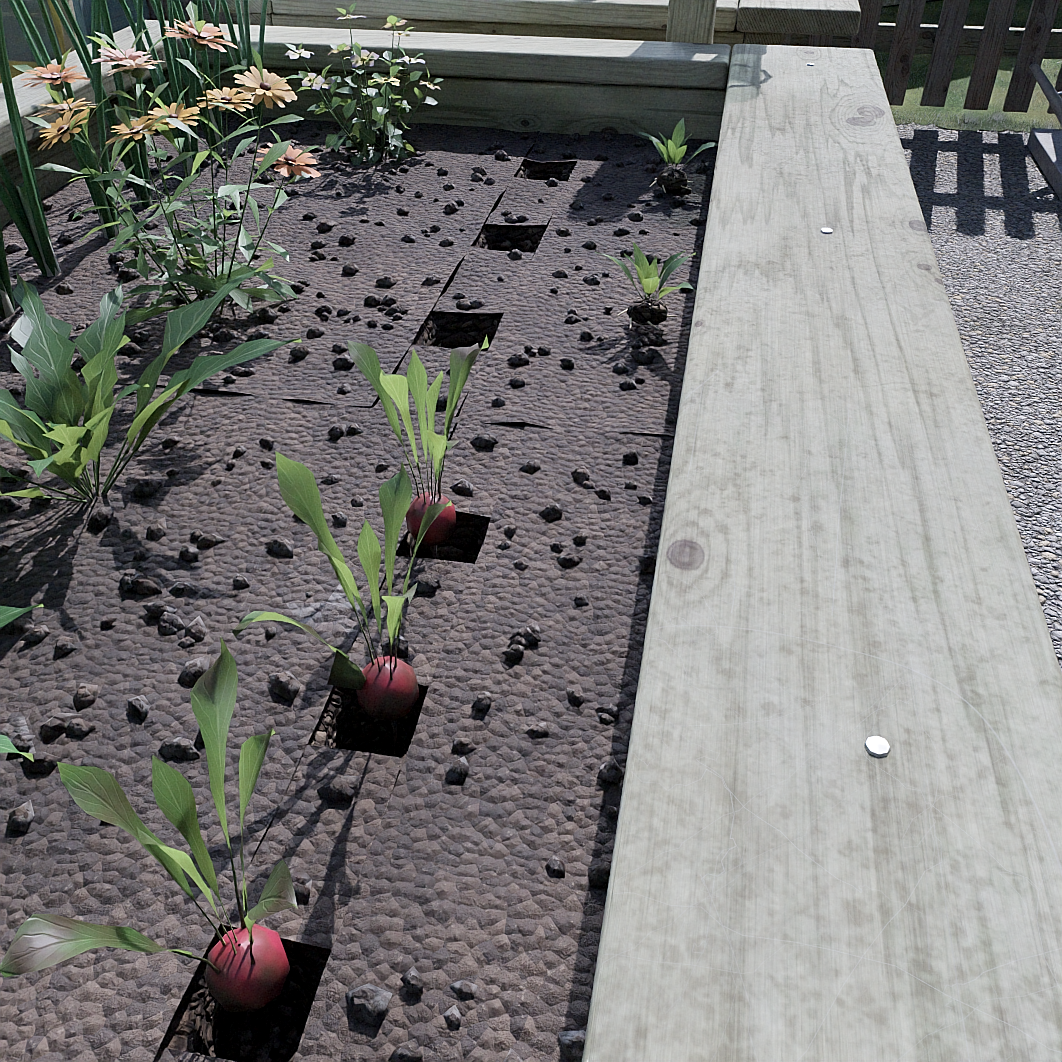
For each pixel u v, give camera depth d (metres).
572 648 0.452
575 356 0.670
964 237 2.396
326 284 0.762
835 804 0.291
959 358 0.499
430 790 0.395
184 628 0.467
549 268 0.779
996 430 1.728
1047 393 1.824
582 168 0.961
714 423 0.453
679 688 0.326
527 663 0.445
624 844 0.281
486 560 0.503
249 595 0.485
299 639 0.462
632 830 0.284
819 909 0.265
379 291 0.753
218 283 0.675
